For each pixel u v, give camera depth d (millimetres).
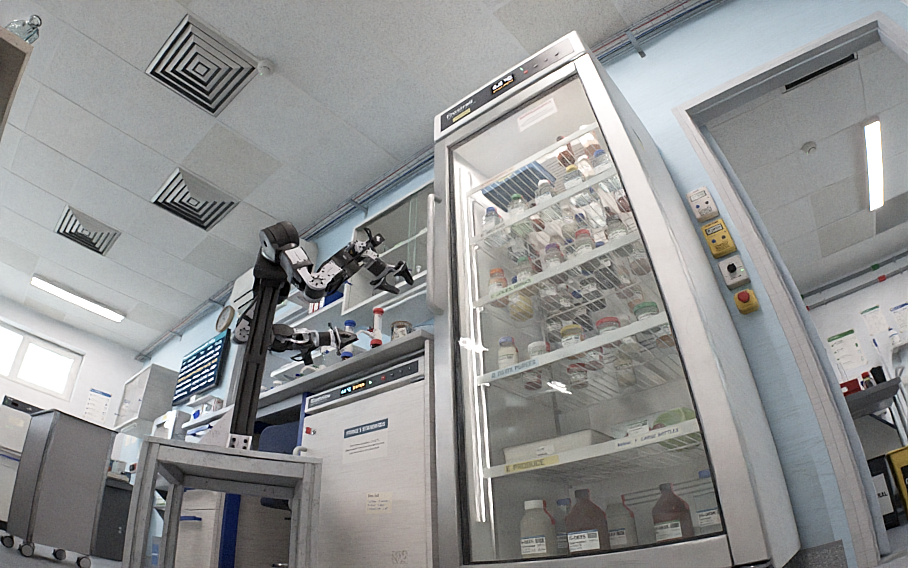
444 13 2464
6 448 3534
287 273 1382
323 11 2389
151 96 2702
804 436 1243
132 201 3487
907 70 2357
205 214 3686
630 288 1496
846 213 3615
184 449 926
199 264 4267
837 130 2837
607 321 1224
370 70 2747
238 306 3943
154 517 3646
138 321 5136
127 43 2352
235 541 1673
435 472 1177
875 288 4196
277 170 3369
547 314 1815
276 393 1751
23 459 1975
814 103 2654
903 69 2355
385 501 1216
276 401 1828
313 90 2831
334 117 3019
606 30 2579
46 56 2279
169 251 4071
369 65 2717
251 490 1262
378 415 1396
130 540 761
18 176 3064
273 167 3345
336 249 3598
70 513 1870
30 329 4706
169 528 1102
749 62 2013
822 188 3341
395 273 1520
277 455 1002
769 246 1727
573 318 1627
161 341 5284
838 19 1772
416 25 2517
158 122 2884
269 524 1861
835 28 1766
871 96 2569
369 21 2472
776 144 2965
